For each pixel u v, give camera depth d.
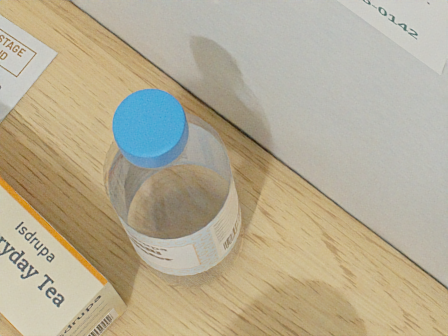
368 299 0.719
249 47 0.616
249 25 0.588
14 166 0.751
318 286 0.722
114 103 0.768
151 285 0.721
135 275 0.724
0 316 0.713
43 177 0.748
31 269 0.650
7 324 0.711
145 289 0.720
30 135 0.759
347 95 0.571
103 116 0.765
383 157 0.609
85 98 0.770
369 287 0.722
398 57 0.491
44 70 0.777
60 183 0.746
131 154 0.537
